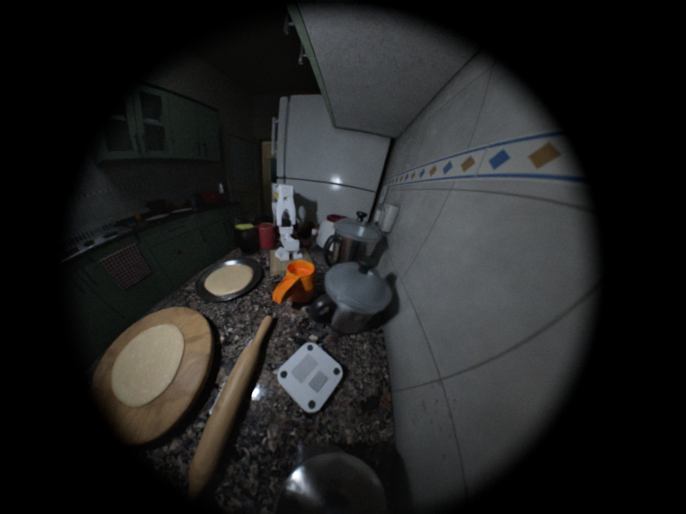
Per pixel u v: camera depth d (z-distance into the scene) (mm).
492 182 82
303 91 1257
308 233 754
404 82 146
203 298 251
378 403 161
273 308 290
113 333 396
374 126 373
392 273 318
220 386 142
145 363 99
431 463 59
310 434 120
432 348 135
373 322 301
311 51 104
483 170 90
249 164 1856
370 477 52
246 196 2081
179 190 1047
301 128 480
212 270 343
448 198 152
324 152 542
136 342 111
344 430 128
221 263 371
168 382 98
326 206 714
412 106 212
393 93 188
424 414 102
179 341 146
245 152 1659
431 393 108
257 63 672
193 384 112
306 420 134
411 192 277
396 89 172
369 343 254
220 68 605
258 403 140
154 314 164
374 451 105
